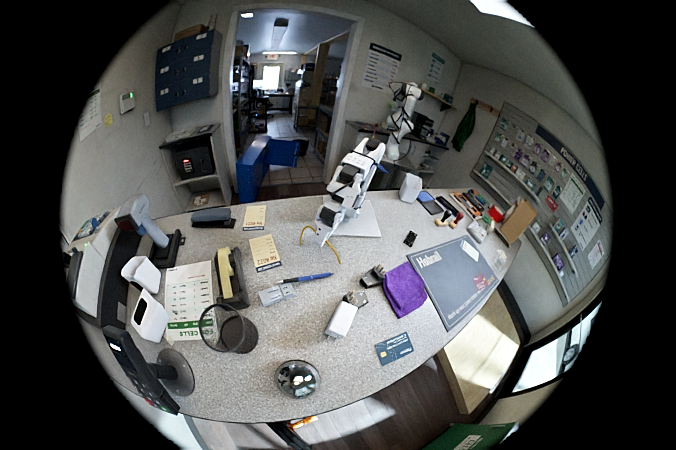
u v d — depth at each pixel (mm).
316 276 364
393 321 329
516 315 1145
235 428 315
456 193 826
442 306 361
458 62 1285
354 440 408
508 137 1175
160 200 919
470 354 812
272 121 4347
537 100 545
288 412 156
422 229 573
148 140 640
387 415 575
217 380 163
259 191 1961
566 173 488
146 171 688
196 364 168
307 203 559
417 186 667
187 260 323
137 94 307
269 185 2074
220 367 187
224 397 140
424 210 663
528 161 989
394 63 1291
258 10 516
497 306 1152
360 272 412
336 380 224
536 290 930
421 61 1291
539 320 741
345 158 327
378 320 328
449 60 1269
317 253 430
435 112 1940
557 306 518
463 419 370
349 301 322
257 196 1891
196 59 534
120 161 367
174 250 309
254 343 245
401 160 1497
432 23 682
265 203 524
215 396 133
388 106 1721
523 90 668
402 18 803
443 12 402
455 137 1821
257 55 3594
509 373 572
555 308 541
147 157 674
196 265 322
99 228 112
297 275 376
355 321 321
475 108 1427
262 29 1441
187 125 1060
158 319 168
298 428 458
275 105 5415
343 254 442
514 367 601
